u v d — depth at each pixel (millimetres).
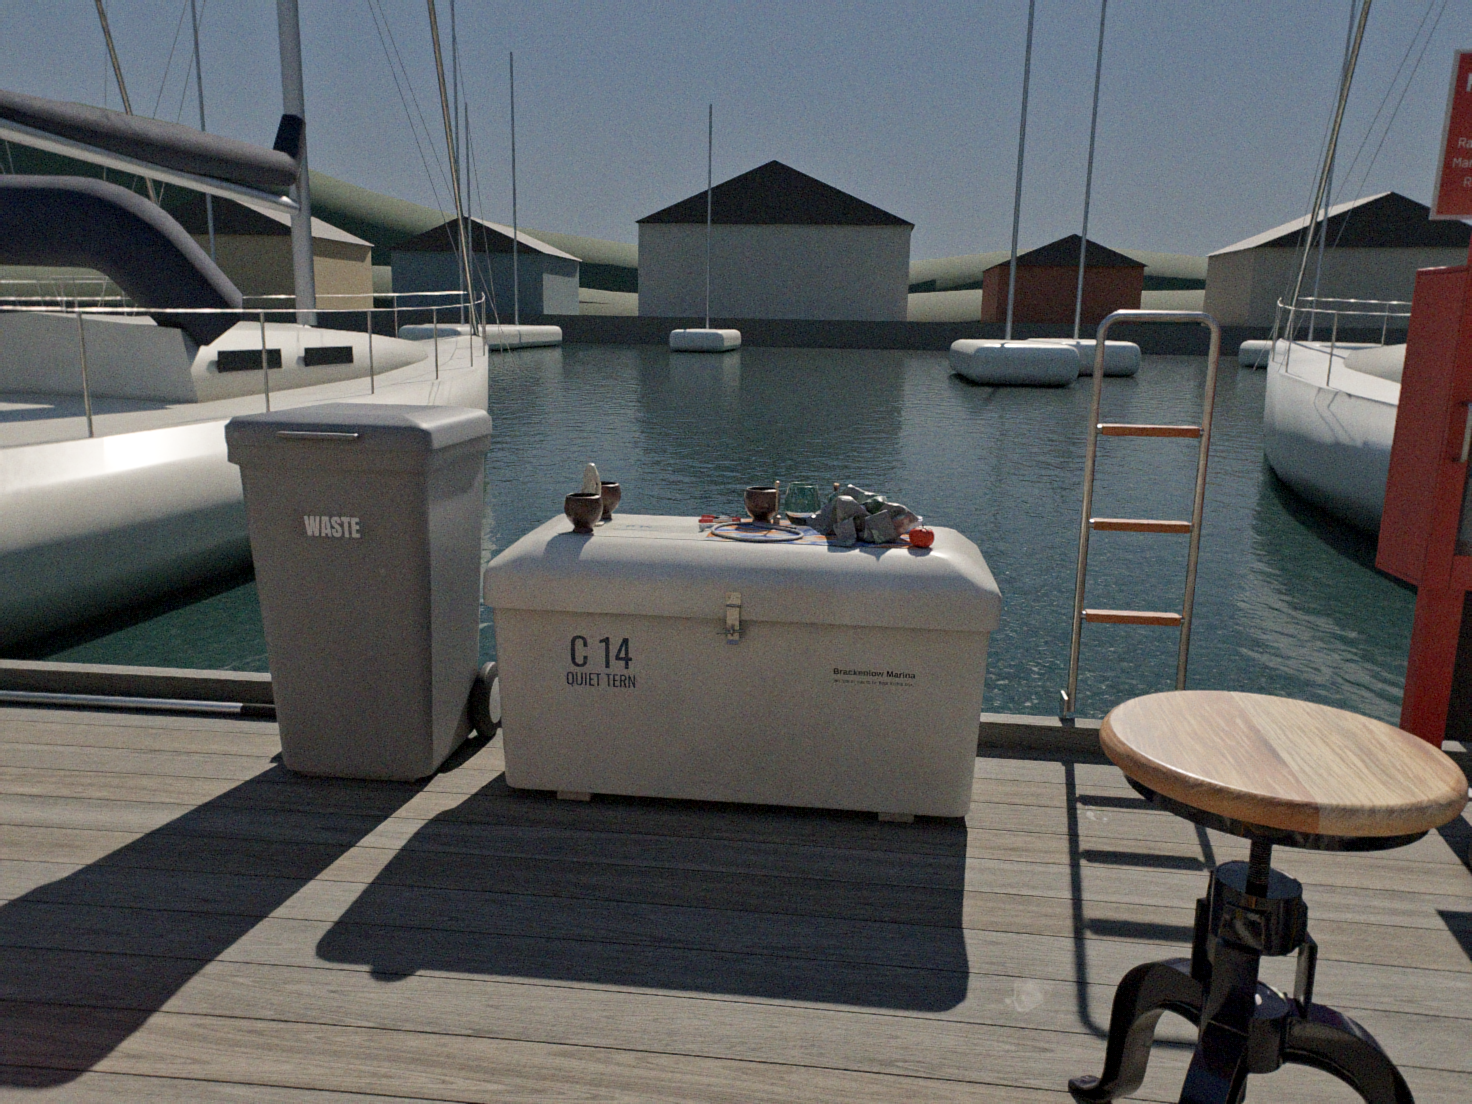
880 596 2409
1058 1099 1665
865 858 2390
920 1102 1651
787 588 2433
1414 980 1999
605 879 2278
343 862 2332
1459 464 2475
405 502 2523
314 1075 1686
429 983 1917
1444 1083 1731
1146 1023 1560
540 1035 1784
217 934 2060
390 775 2717
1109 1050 1605
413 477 2508
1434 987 1980
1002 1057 1755
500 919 2122
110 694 3311
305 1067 1704
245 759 2859
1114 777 2852
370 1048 1748
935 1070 1721
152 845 2397
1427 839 2552
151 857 2344
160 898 2183
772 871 2325
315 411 2586
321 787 2697
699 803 2644
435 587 2635
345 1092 1654
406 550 2554
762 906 2185
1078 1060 1754
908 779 2514
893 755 2505
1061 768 2902
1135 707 1430
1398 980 1997
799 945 2052
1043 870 2356
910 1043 1783
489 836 2457
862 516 2577
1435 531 2506
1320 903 2254
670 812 2592
